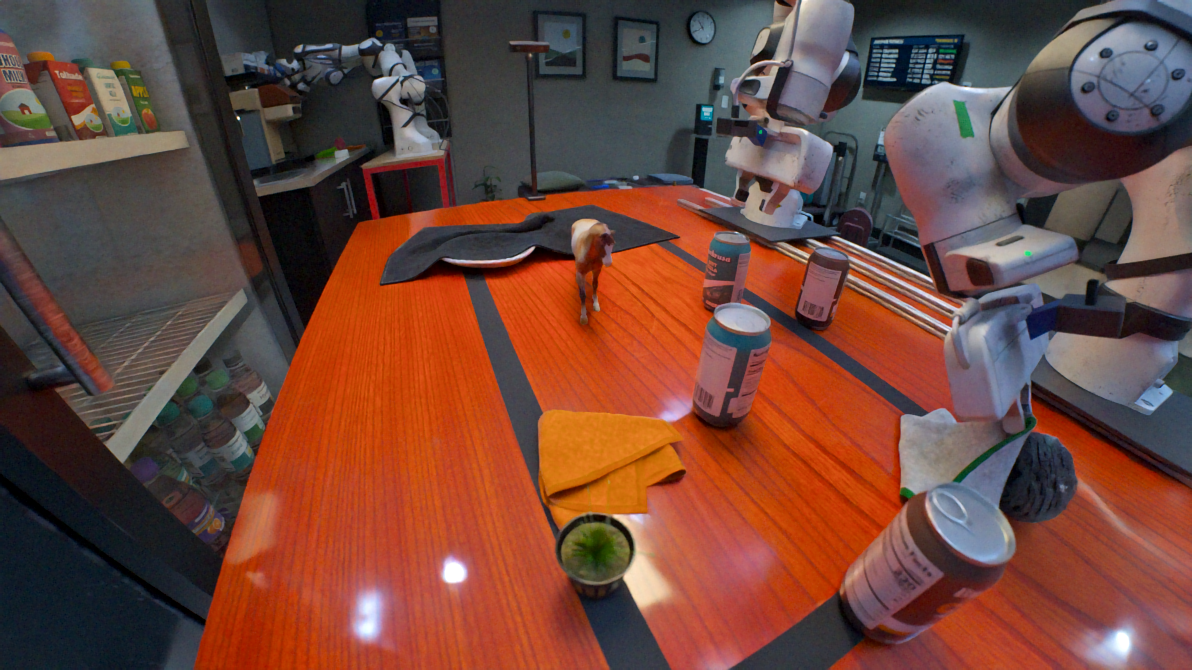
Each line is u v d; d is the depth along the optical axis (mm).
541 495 330
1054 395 379
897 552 182
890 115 3098
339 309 624
